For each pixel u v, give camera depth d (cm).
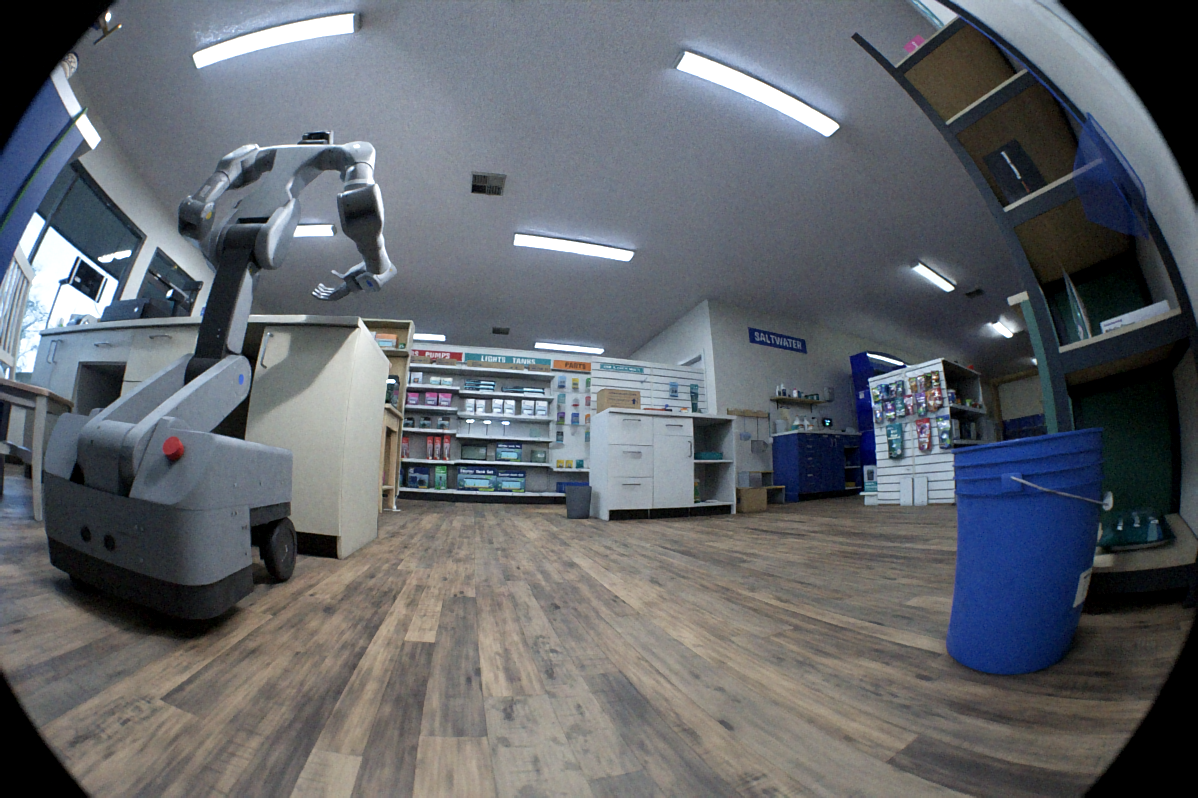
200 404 57.6
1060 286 53.0
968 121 41.6
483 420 484.6
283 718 25.6
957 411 241.7
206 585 38.5
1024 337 427.9
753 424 460.6
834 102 157.0
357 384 128.0
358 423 132.4
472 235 344.9
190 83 83.6
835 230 299.6
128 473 34.2
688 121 201.8
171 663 24.1
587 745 32.3
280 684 32.5
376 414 158.8
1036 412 504.1
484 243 360.4
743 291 449.8
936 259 301.5
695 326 503.9
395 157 226.7
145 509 33.7
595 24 128.2
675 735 33.6
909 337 532.4
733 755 27.9
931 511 197.0
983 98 33.5
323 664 42.0
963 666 30.0
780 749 27.2
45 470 21.4
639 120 205.0
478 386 463.4
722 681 46.4
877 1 66.5
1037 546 25.1
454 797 21.0
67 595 18.1
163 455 39.7
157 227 187.1
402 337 332.6
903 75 52.9
